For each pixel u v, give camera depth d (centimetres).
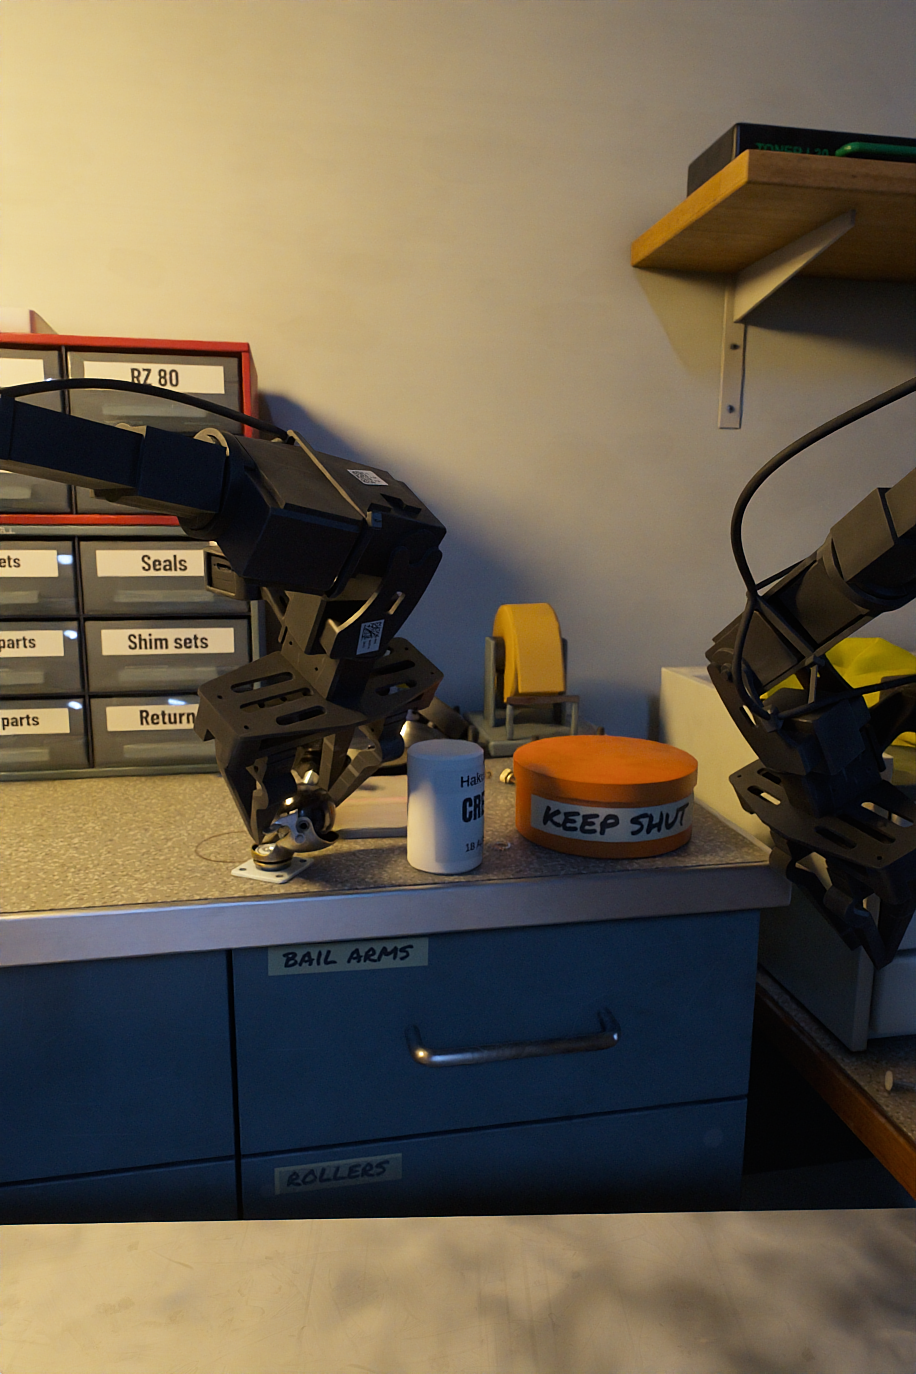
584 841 58.4
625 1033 60.7
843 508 103.7
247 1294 40.1
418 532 42.9
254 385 79.7
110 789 72.5
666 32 91.0
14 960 49.9
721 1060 62.5
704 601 102.5
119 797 70.5
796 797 52.0
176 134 84.6
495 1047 55.4
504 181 90.6
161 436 34.0
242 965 54.9
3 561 71.3
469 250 91.2
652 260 92.0
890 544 35.8
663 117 92.4
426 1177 59.9
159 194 85.2
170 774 76.7
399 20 86.3
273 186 86.8
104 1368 36.6
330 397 91.2
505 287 92.5
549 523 97.6
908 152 77.8
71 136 83.0
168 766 76.5
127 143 83.9
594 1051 60.5
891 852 45.8
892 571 38.0
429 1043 58.2
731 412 99.0
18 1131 54.2
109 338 69.9
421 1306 39.5
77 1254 42.2
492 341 93.2
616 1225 44.1
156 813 66.8
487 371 93.6
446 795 54.5
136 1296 39.9
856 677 75.7
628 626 101.3
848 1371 36.7
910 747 69.5
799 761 47.3
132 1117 55.3
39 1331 38.2
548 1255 42.3
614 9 89.7
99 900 51.6
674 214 83.4
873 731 50.5
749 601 43.8
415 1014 57.6
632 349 96.0
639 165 92.8
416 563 44.1
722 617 103.3
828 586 41.2
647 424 97.7
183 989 54.5
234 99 84.9
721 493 100.6
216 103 84.7
